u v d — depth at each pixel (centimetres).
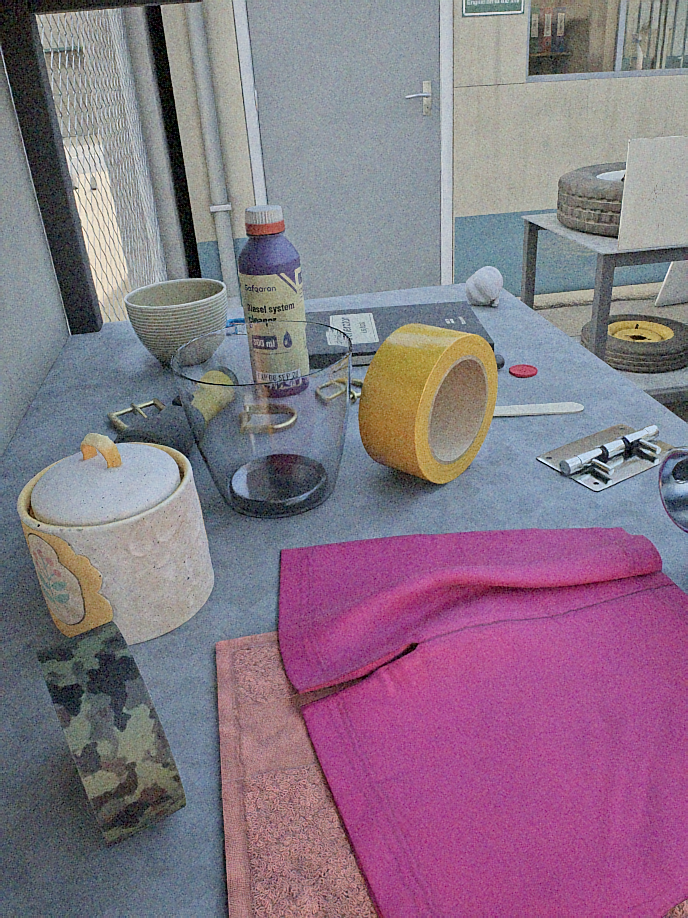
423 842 27.9
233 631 40.4
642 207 195.8
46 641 40.6
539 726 32.4
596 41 498.8
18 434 65.6
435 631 35.8
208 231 339.4
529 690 34.4
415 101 329.4
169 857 28.6
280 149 329.7
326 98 322.6
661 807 28.4
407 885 26.4
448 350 47.8
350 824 28.8
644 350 235.8
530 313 87.1
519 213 360.0
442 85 326.9
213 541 48.4
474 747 31.7
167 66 400.1
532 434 59.2
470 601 39.8
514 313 87.4
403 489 52.8
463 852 27.4
